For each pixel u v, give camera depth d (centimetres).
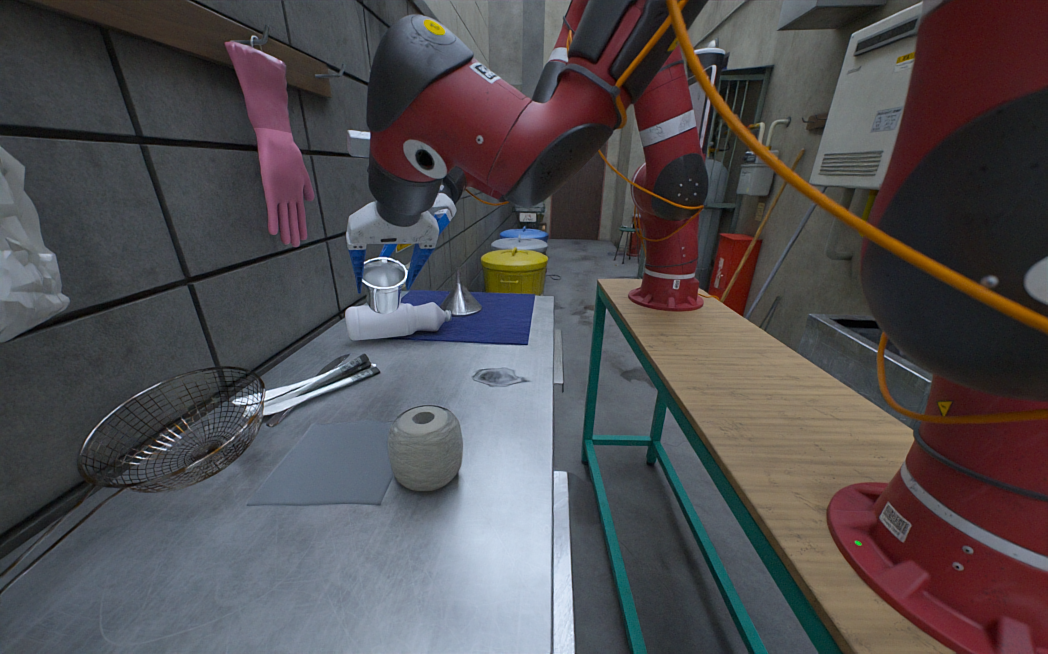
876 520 38.7
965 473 30.8
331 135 97.3
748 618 95.4
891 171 19.1
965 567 31.4
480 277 316.0
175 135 57.4
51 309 37.8
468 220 261.3
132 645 31.7
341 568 37.9
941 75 15.9
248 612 34.1
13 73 40.1
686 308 104.0
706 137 93.9
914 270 18.0
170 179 56.9
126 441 52.5
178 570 37.7
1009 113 14.1
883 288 20.0
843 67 164.8
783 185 232.5
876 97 147.1
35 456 43.1
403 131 35.0
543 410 63.0
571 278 447.8
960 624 31.5
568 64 31.3
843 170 162.0
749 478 47.7
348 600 35.1
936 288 17.3
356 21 106.9
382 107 33.7
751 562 123.7
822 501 44.4
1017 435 28.5
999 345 16.3
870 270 20.9
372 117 35.4
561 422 192.0
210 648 31.6
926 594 33.6
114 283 50.2
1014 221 14.6
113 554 39.2
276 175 68.1
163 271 56.5
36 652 31.3
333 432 57.3
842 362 130.1
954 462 31.8
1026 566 28.9
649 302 107.6
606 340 284.8
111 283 49.8
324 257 96.6
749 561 124.0
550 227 689.6
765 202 264.1
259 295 75.4
